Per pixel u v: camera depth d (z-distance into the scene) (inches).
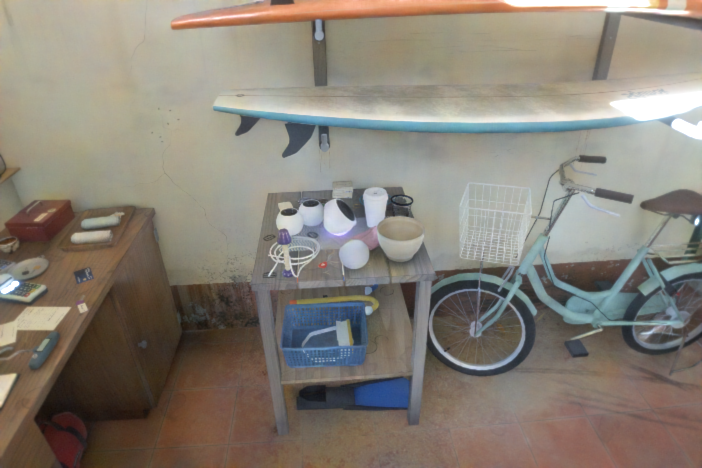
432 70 72.58
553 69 73.74
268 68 70.67
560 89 65.57
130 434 74.67
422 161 80.38
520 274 74.17
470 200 84.99
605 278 96.93
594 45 72.19
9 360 48.45
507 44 71.29
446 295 79.66
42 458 45.18
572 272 95.42
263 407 79.18
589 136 80.13
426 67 72.28
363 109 56.36
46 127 72.56
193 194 80.44
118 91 70.66
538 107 58.19
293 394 81.50
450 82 73.74
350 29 68.65
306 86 72.48
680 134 81.10
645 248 73.30
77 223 72.74
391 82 73.10
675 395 78.97
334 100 59.28
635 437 72.25
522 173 82.92
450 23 69.17
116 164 76.62
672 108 56.81
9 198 75.60
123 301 66.28
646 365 85.15
